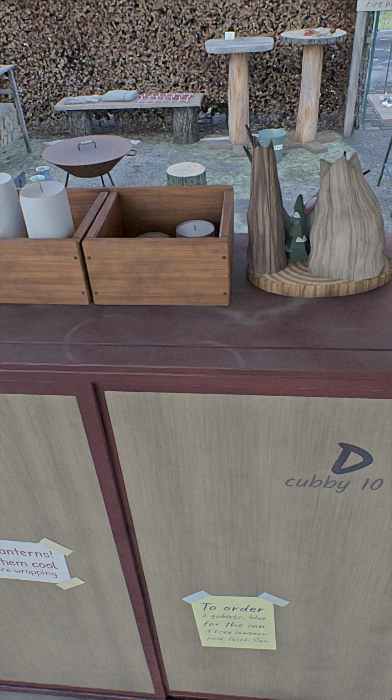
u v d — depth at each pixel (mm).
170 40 5663
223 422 462
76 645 778
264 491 518
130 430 480
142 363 416
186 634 736
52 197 450
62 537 593
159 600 681
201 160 5413
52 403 457
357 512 525
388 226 4031
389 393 422
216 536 575
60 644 782
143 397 452
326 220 446
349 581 607
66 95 6123
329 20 5559
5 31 5699
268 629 701
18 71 6201
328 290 471
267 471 498
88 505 549
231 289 496
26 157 5774
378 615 650
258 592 643
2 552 626
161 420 468
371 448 465
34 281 475
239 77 5192
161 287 467
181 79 5827
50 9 5503
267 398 439
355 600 633
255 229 466
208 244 436
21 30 5714
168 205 538
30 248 454
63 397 451
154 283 465
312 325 445
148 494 539
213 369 409
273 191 444
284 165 5178
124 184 4994
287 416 450
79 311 479
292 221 480
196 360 416
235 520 553
